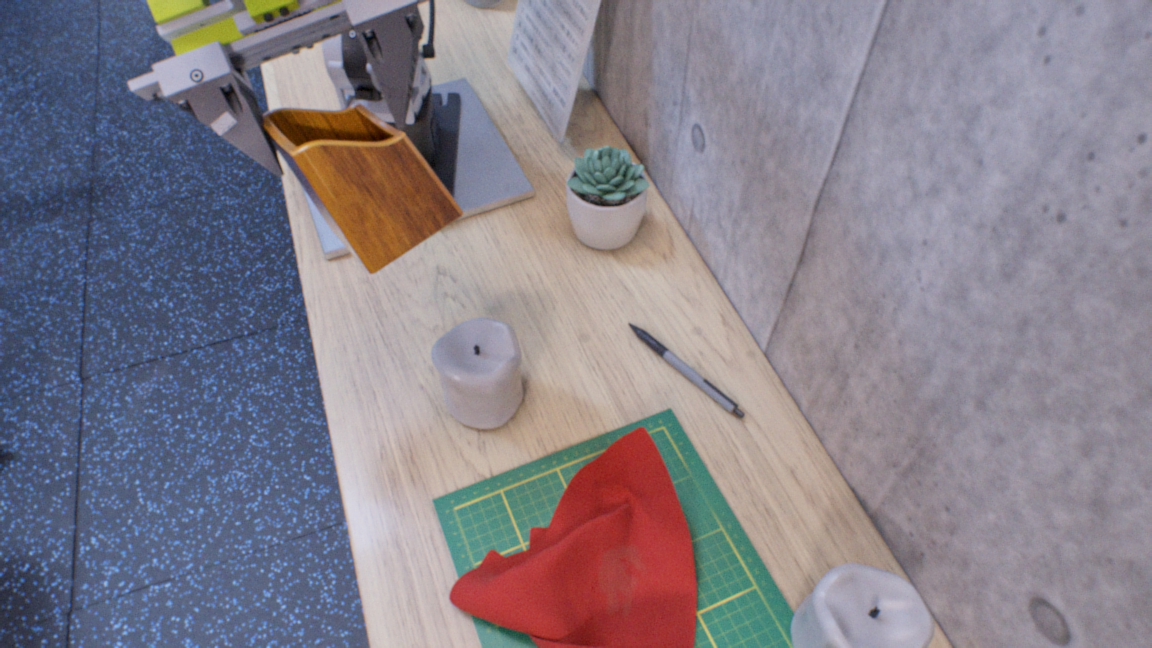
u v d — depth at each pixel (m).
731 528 0.586
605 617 0.541
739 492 0.608
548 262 0.767
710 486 0.608
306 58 1.000
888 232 0.477
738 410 0.646
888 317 0.502
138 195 1.873
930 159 0.424
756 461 0.625
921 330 0.473
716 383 0.674
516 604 0.520
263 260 1.731
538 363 0.689
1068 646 0.427
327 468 1.401
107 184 1.900
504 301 0.736
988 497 0.457
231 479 1.389
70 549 1.310
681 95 0.712
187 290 1.677
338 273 0.761
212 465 1.407
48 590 1.266
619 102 0.878
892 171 0.457
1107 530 0.378
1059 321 0.371
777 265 0.627
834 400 0.600
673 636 0.535
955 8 0.378
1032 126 0.354
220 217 1.821
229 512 1.349
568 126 0.904
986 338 0.421
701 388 0.664
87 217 1.826
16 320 1.629
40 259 1.741
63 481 1.391
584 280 0.751
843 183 0.508
